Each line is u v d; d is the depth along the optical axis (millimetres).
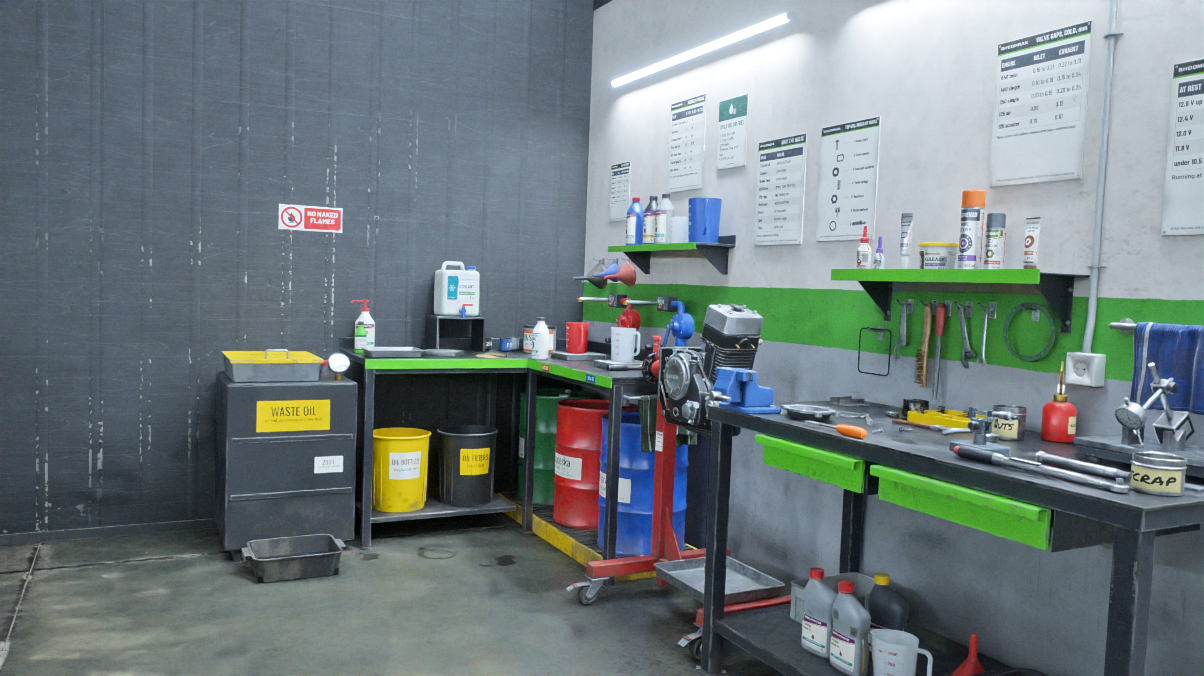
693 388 3181
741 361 3168
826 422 2566
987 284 2702
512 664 2903
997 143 2669
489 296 4871
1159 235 2250
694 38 4126
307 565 3642
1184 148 2194
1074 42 2452
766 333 3644
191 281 4197
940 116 2864
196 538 4145
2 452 3907
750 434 3734
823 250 3346
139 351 4121
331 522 3981
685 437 3760
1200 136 2161
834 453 2354
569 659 2958
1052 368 2510
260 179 4304
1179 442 1964
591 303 5037
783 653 2620
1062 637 2478
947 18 2841
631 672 2876
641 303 4072
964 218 2605
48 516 4002
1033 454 2155
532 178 4936
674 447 3569
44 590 3408
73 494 4040
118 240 4051
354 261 4532
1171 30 2227
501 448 4964
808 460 2454
